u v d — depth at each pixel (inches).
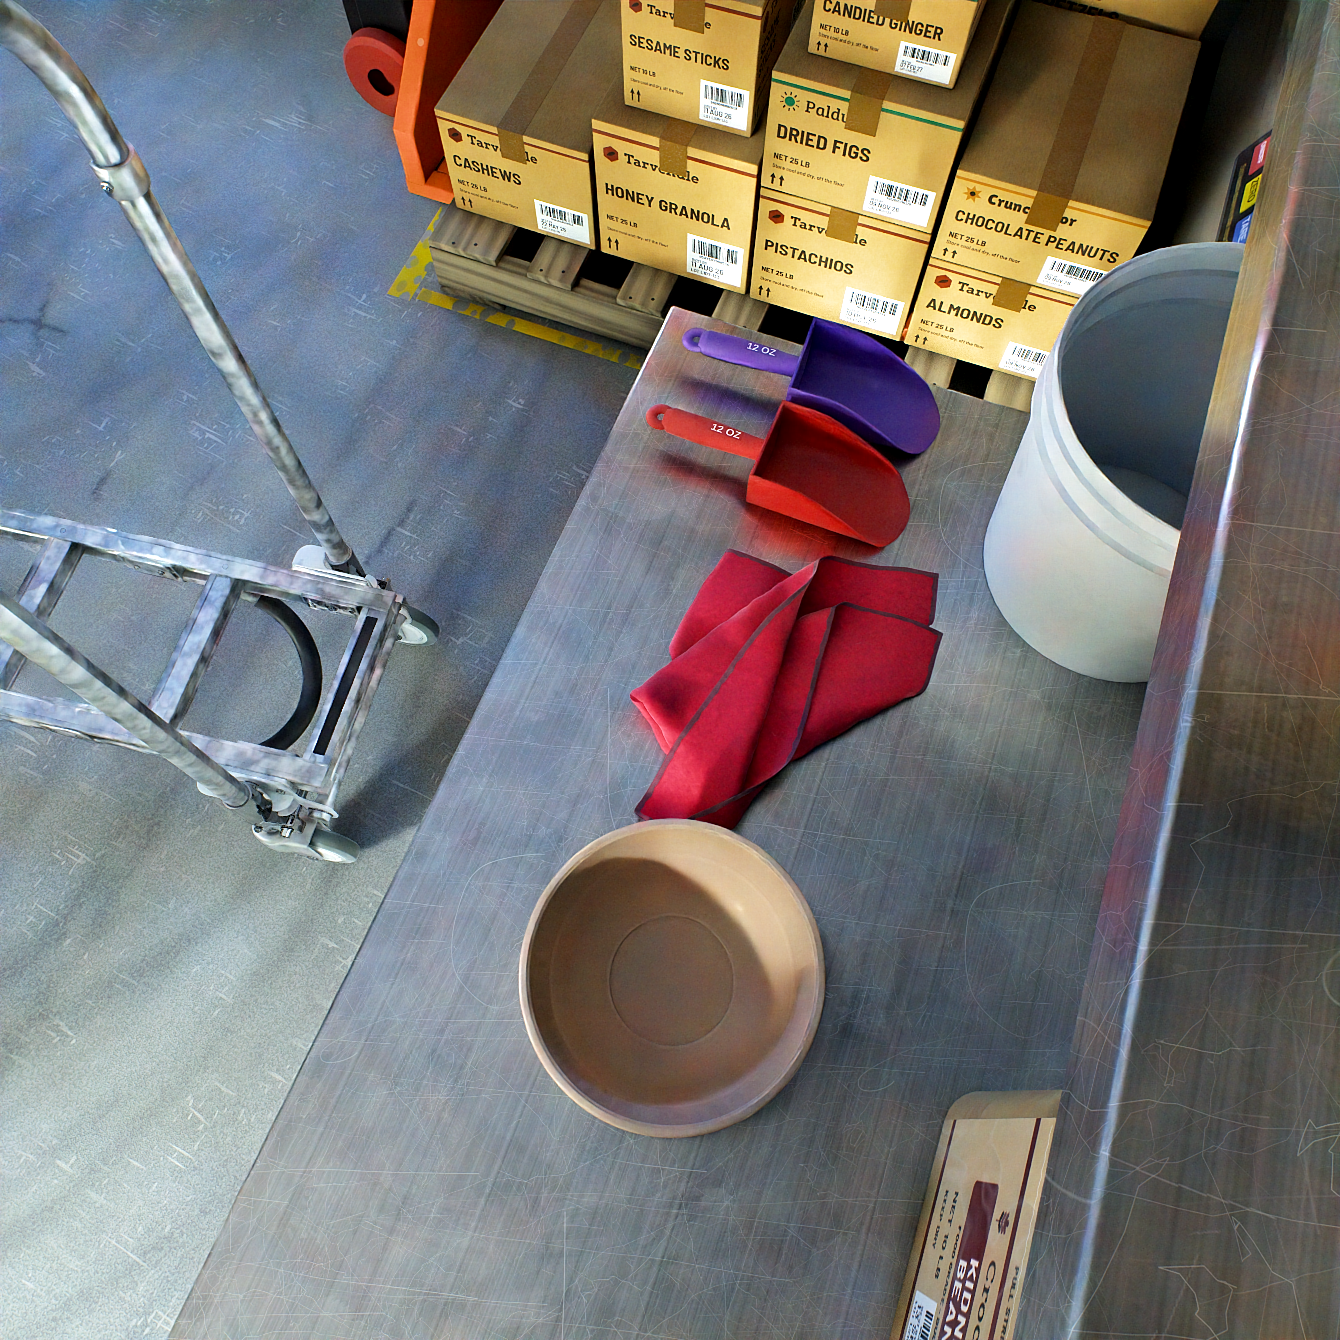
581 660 33.69
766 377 38.24
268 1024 62.01
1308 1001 8.54
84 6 96.27
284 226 86.49
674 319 39.24
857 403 37.71
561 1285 26.85
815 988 27.06
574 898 28.93
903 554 35.38
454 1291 26.77
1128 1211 7.92
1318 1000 8.54
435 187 83.96
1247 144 68.08
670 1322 26.56
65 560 62.26
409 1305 26.65
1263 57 72.87
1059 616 31.49
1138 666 32.13
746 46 62.83
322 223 86.68
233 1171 58.97
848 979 29.88
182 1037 61.69
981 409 37.78
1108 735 32.90
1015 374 74.88
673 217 73.55
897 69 60.68
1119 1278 7.75
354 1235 27.24
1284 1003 8.53
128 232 85.96
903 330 76.44
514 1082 28.70
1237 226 41.30
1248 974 8.61
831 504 36.02
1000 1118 23.92
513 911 30.51
